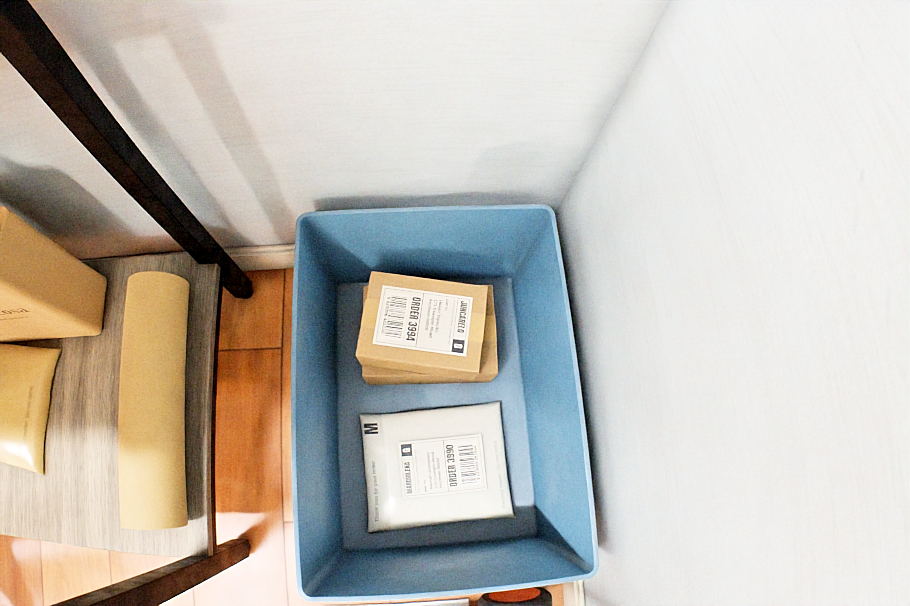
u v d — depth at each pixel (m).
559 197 0.798
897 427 0.206
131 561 0.772
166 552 0.622
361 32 0.442
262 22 0.412
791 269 0.300
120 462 0.575
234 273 0.842
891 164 0.203
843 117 0.233
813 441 0.278
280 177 0.679
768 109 0.303
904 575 0.188
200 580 0.581
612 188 0.602
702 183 0.404
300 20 0.417
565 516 0.706
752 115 0.322
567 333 0.694
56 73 0.333
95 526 0.619
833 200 0.253
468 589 0.576
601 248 0.653
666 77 0.440
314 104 0.539
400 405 0.904
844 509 0.242
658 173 0.482
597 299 0.679
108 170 0.481
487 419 0.874
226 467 0.847
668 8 0.412
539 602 0.708
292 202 0.750
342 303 0.956
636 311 0.557
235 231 0.824
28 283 0.529
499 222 0.781
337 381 0.907
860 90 0.215
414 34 0.451
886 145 0.204
